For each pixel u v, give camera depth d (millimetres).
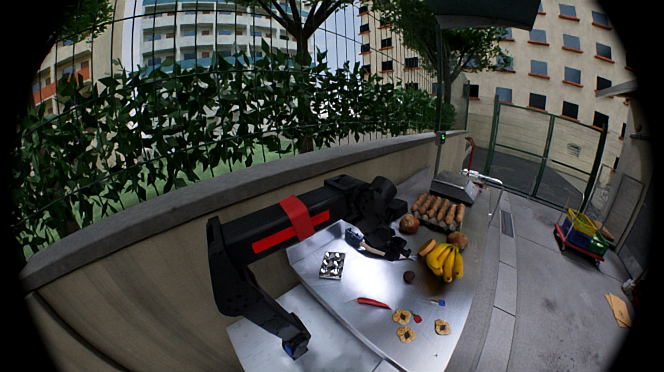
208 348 476
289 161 634
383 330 382
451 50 6333
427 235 729
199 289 426
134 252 269
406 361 296
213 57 512
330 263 616
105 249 200
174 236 349
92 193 365
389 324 396
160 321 330
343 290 515
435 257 525
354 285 530
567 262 977
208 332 469
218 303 168
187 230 374
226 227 200
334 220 276
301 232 239
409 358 301
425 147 1368
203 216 400
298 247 618
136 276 274
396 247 362
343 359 366
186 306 398
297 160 640
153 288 314
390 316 418
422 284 502
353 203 288
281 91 861
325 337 429
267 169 554
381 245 384
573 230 1035
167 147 600
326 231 700
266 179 496
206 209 392
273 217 218
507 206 2424
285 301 545
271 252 219
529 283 1023
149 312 302
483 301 1062
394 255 373
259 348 383
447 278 433
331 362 359
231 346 560
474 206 924
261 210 236
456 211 842
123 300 239
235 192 440
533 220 1907
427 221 809
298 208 229
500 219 2098
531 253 1343
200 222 397
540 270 1088
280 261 637
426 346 319
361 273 574
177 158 591
